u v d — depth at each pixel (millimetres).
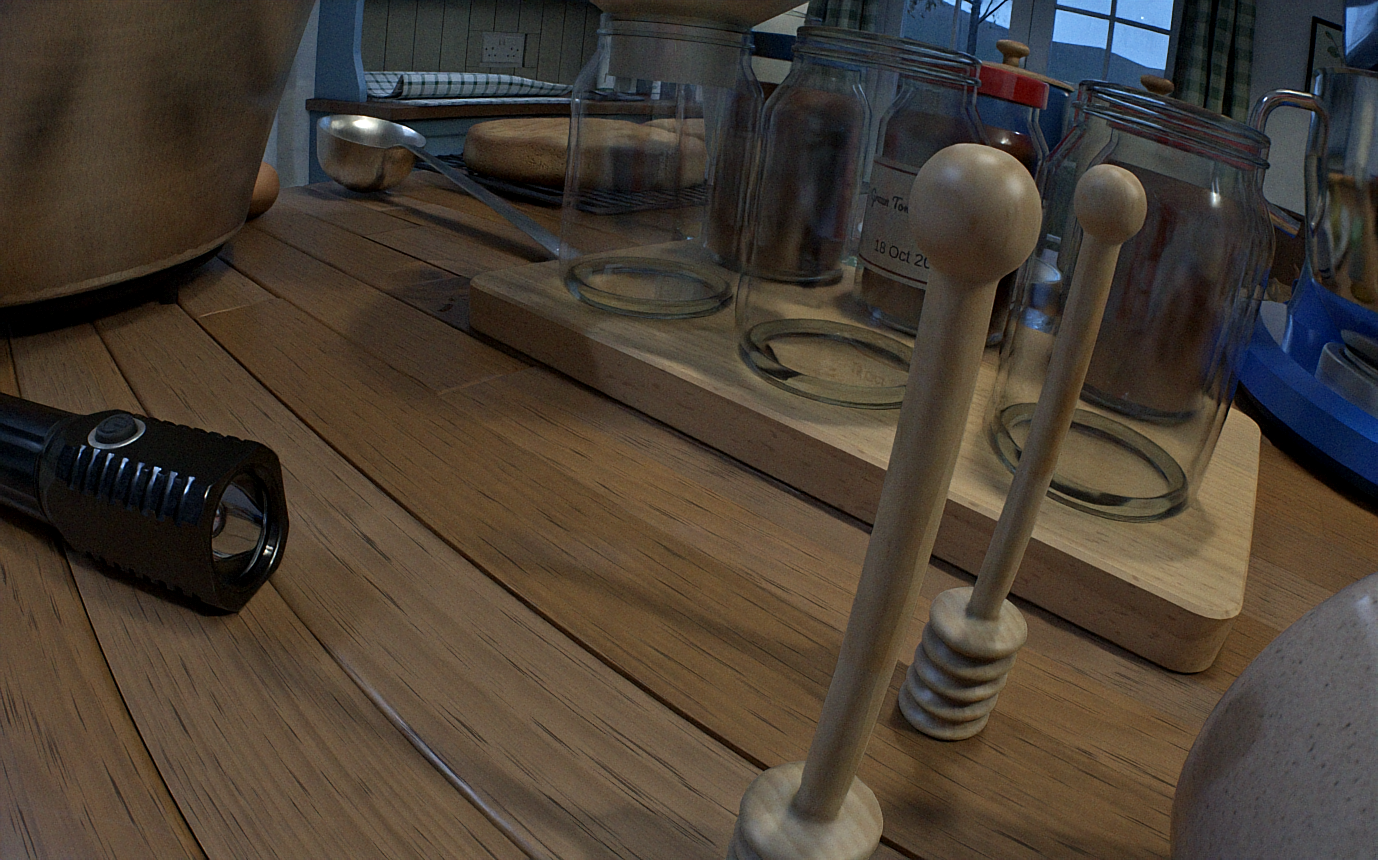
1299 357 339
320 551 178
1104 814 125
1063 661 169
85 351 263
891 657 84
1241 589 164
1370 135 240
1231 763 80
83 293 272
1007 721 150
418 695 142
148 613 146
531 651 159
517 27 2224
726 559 197
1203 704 153
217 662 138
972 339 68
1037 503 128
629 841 119
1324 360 326
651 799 128
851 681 85
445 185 615
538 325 291
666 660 161
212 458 148
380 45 1908
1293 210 2219
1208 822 79
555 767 132
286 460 213
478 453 231
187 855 97
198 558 140
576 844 117
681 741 141
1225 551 181
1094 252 110
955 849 120
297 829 108
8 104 194
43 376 238
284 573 168
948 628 138
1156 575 168
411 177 643
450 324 327
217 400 240
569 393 276
